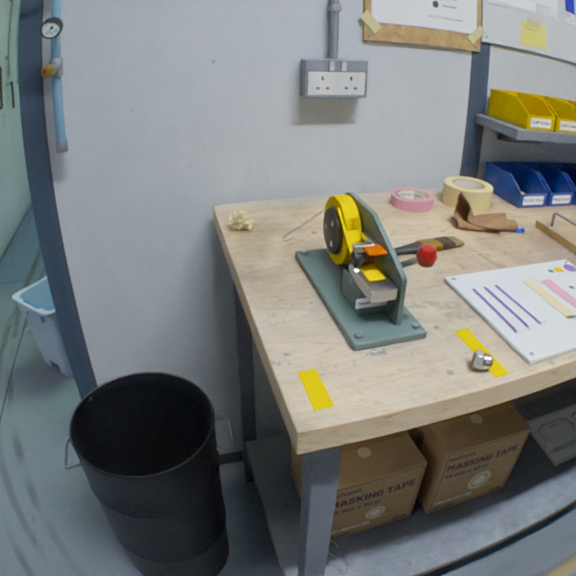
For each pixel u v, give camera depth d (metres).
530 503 1.143
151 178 1.061
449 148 1.225
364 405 0.551
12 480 1.375
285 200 1.134
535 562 1.132
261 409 1.476
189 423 1.178
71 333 1.180
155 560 1.024
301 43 1.004
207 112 1.026
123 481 0.856
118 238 1.104
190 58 0.959
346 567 1.021
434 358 0.627
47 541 1.184
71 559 1.145
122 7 0.861
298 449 0.530
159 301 1.211
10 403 1.716
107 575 1.122
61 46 0.861
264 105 1.052
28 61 0.848
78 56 0.885
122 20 0.876
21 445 1.529
